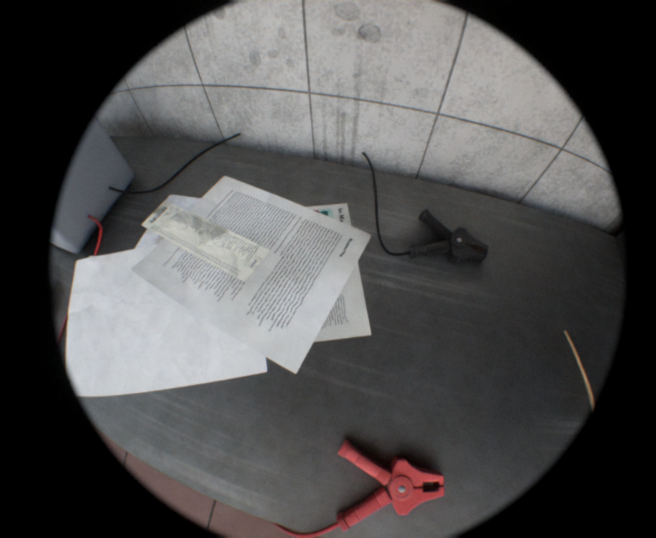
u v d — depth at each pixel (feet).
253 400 0.882
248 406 0.872
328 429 0.843
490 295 1.077
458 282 1.105
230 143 1.653
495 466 0.775
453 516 0.704
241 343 0.969
